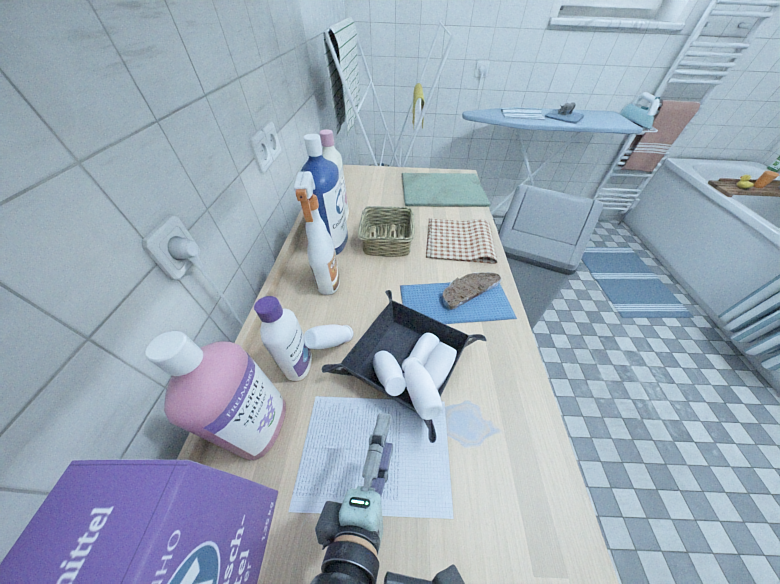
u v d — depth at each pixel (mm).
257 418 376
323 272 596
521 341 585
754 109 1874
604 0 1640
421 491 406
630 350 1627
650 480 1193
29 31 272
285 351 430
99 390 349
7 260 263
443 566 354
